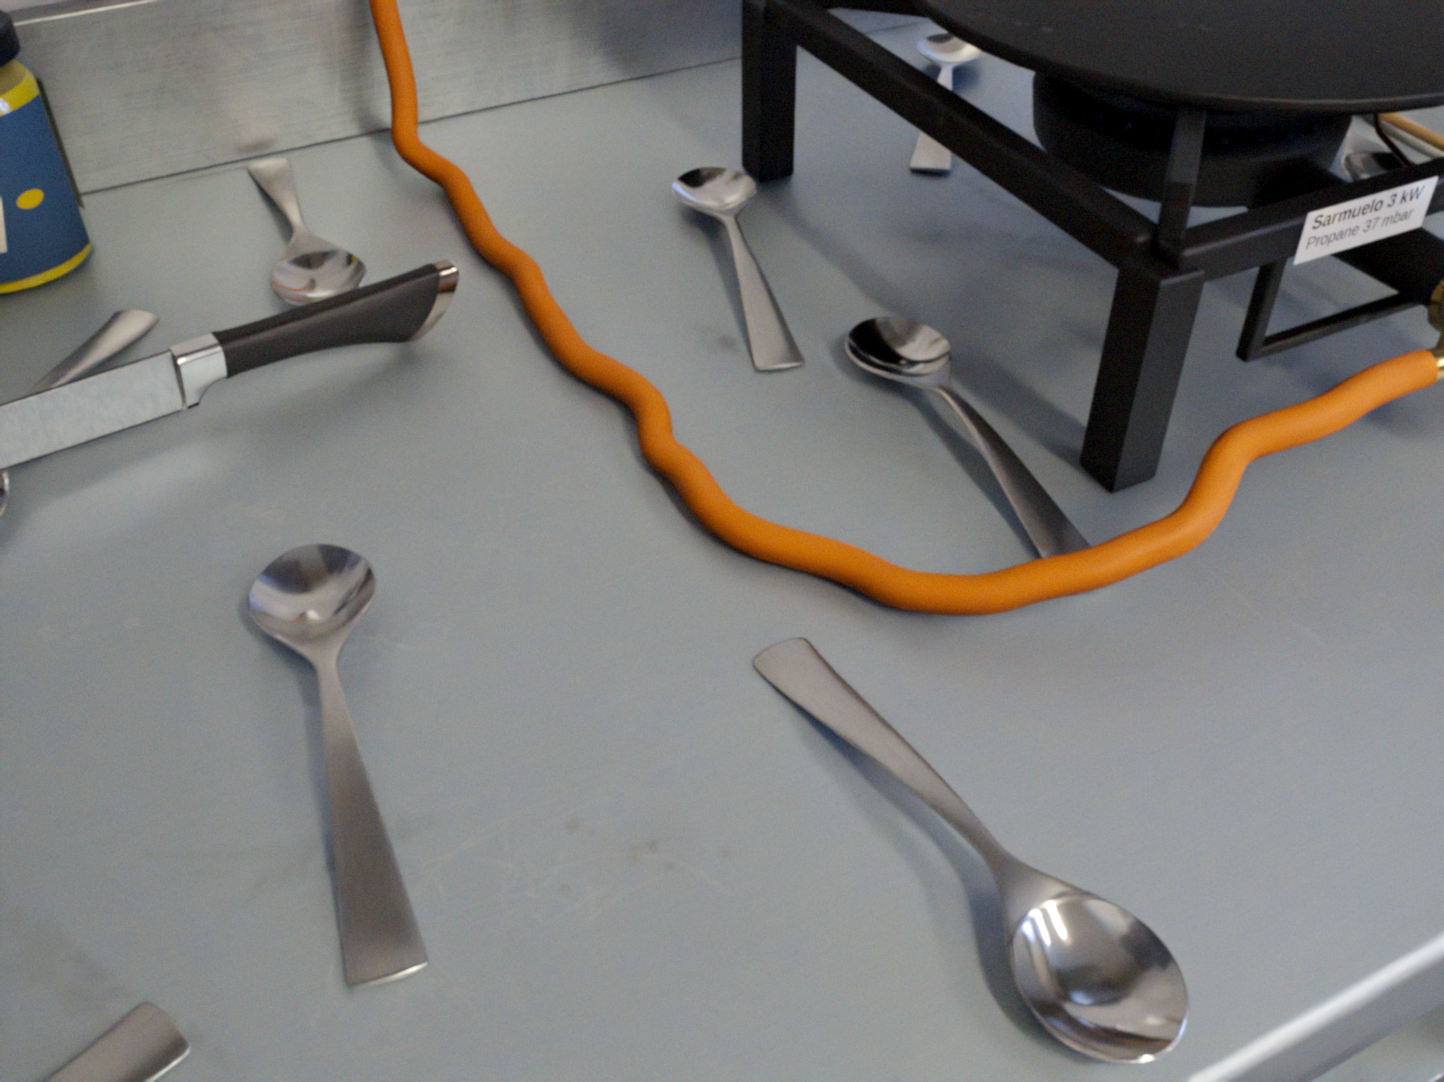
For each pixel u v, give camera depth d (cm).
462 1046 37.1
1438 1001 58.5
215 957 39.2
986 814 43.0
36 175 64.5
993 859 39.8
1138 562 47.0
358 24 77.2
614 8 83.7
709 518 52.4
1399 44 55.6
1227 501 47.8
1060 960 38.6
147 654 48.5
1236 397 60.2
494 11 80.3
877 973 38.8
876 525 53.7
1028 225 72.2
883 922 40.0
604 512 54.4
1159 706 46.4
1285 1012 37.7
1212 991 38.2
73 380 59.8
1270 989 38.2
